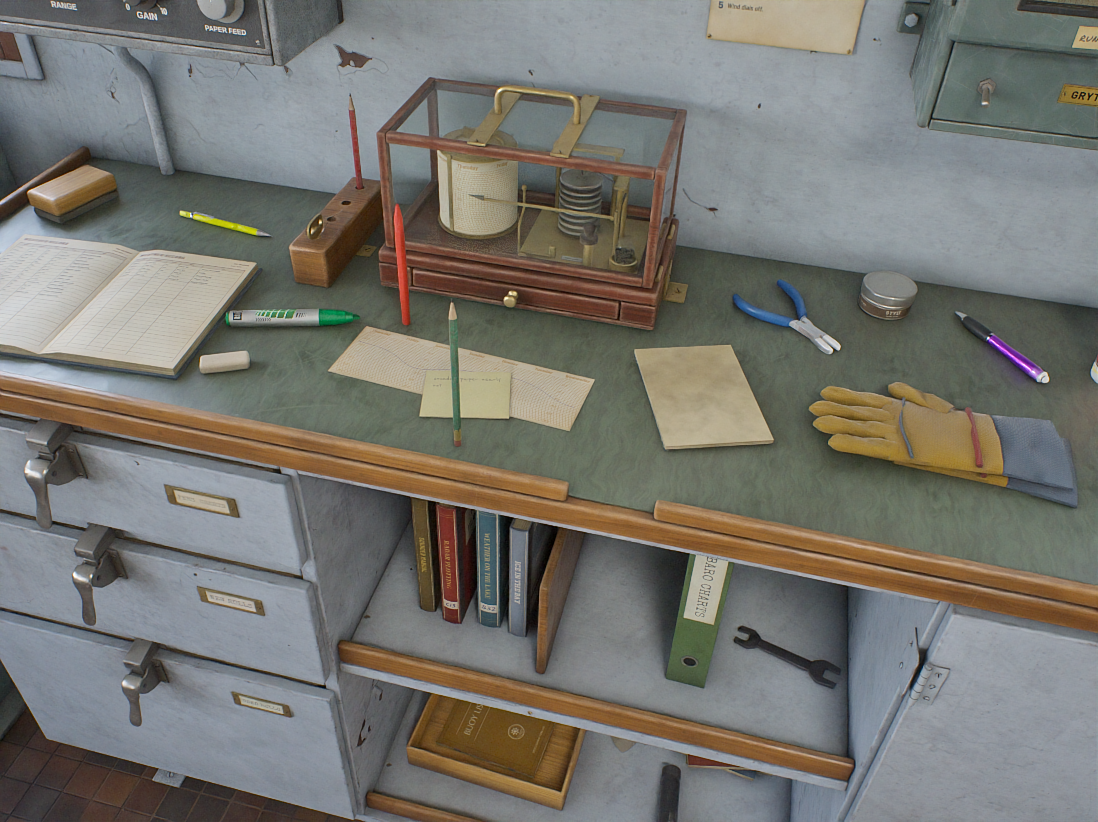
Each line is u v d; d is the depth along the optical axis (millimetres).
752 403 967
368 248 1183
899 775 1014
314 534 1044
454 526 1130
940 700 921
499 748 1519
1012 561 822
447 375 993
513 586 1178
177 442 936
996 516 863
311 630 1115
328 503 1068
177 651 1269
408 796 1464
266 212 1254
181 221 1228
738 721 1154
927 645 903
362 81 1189
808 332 1067
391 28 1136
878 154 1090
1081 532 851
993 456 896
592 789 1483
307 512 1013
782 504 866
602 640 1240
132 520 1061
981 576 794
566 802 1465
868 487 887
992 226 1111
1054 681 866
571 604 1284
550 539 1264
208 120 1279
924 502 874
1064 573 813
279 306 1086
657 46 1073
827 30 1017
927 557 799
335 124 1236
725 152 1132
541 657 1171
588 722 1147
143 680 1235
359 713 1325
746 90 1080
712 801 1475
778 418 961
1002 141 1048
